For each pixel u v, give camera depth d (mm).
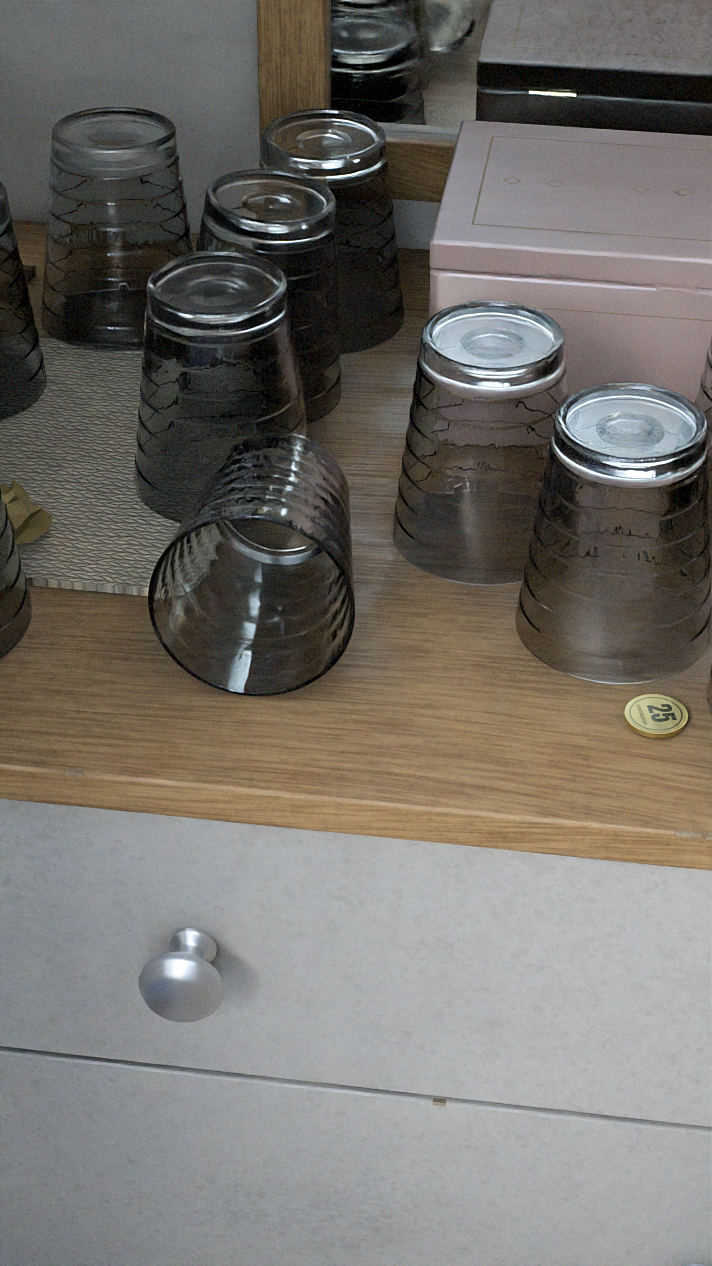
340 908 913
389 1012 945
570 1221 1006
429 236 1227
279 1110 991
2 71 1206
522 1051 947
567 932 903
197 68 1189
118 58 1192
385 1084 971
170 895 923
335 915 916
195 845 905
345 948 926
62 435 1066
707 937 894
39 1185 1045
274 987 946
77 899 932
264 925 925
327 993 943
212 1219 1041
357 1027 953
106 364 1118
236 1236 1046
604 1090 954
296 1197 1024
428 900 904
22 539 989
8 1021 982
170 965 908
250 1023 961
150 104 1205
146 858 913
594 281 1020
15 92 1212
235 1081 984
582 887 888
